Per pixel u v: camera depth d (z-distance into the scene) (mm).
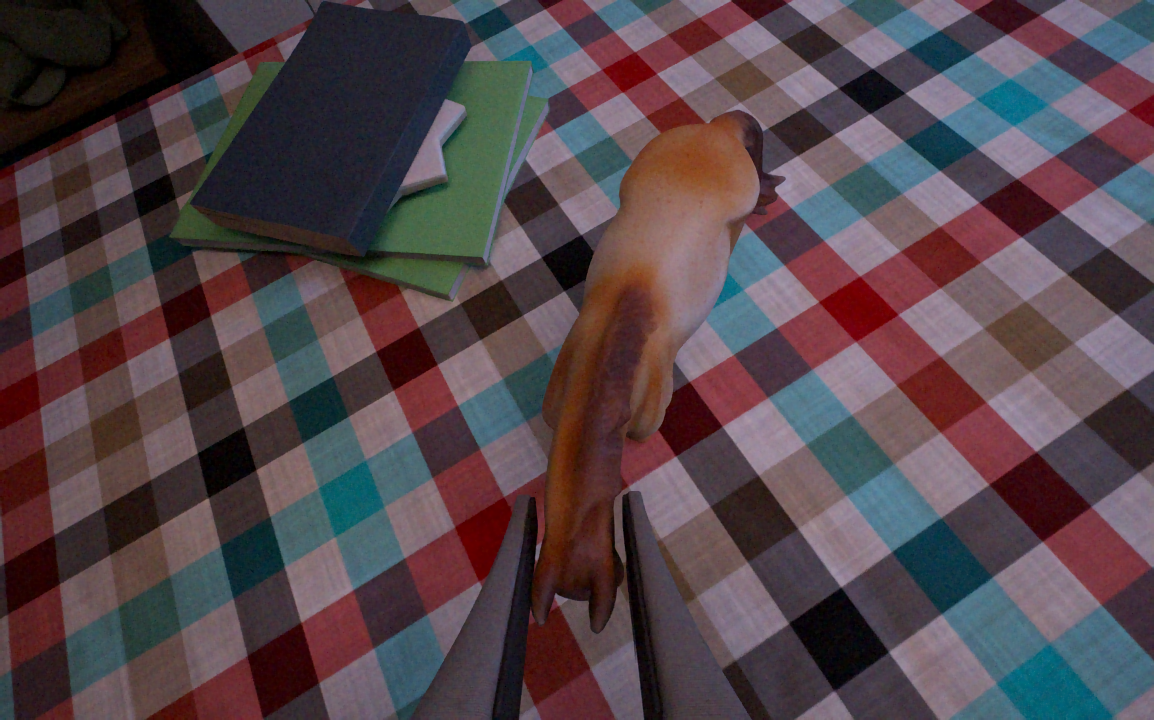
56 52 597
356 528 256
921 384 249
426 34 312
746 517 236
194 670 239
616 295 149
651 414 152
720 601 224
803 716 205
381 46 313
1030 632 206
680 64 352
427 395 279
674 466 248
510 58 376
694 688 69
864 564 223
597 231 307
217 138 381
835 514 232
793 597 221
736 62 347
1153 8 321
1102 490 222
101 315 329
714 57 351
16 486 288
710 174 158
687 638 77
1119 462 226
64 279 345
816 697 207
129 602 255
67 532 274
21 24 594
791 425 249
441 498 256
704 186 157
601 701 215
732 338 270
